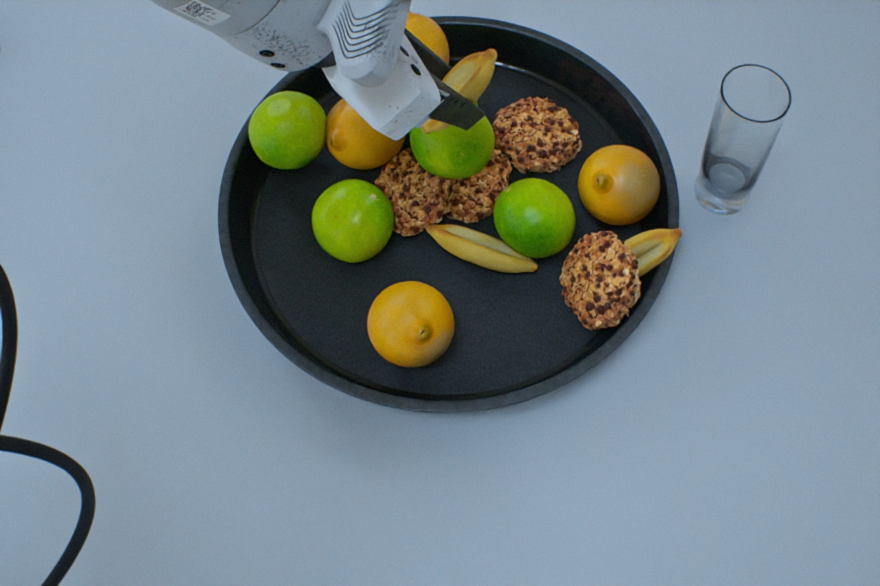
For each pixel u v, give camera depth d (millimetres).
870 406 802
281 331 817
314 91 924
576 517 772
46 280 866
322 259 864
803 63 947
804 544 757
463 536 768
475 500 780
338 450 798
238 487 787
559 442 797
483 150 818
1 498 785
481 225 874
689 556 757
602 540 764
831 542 757
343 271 859
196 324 846
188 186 902
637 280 790
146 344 839
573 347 826
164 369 829
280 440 803
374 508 779
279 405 815
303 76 909
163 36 975
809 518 766
